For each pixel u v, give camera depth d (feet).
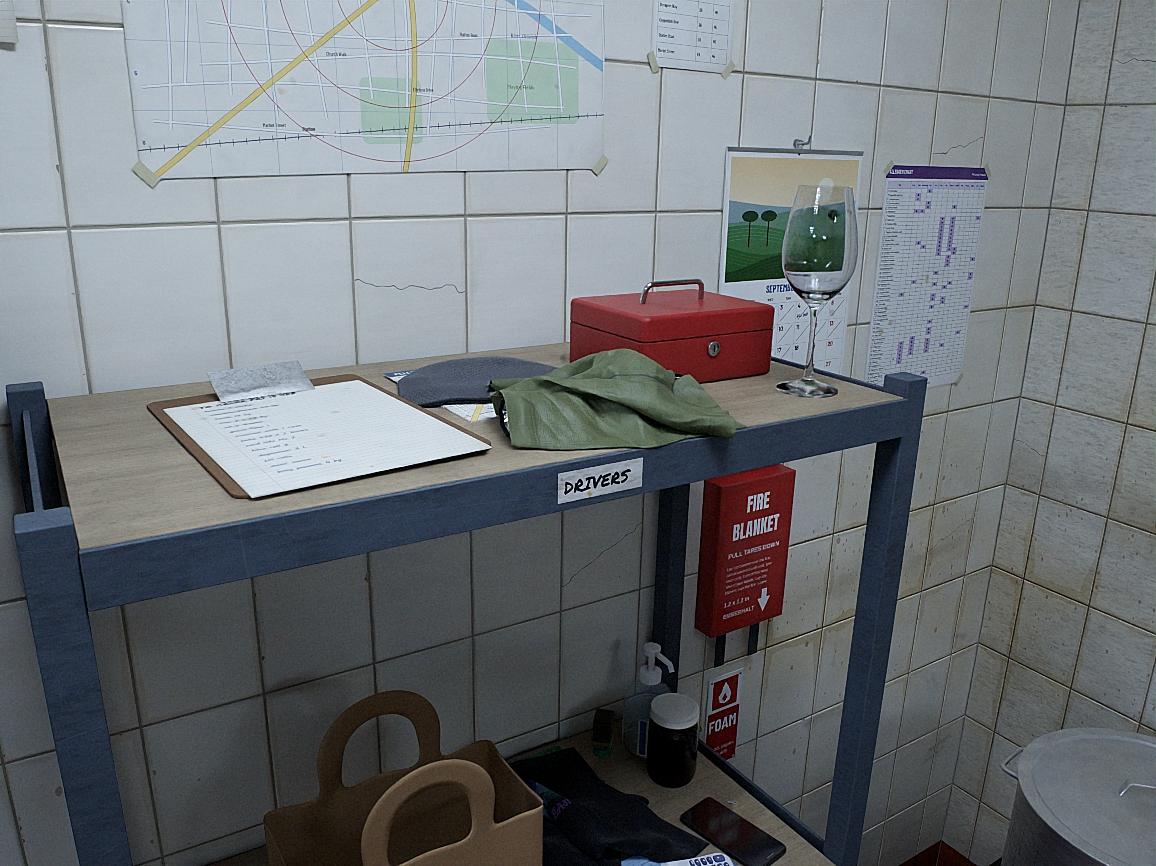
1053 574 6.417
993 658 6.940
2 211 2.938
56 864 3.599
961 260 5.672
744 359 3.548
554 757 4.674
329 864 3.275
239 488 2.284
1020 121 5.650
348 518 2.253
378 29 3.428
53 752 3.485
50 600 1.934
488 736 4.636
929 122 5.200
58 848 3.587
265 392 3.121
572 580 4.662
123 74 3.022
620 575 4.830
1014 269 6.013
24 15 2.827
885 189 5.136
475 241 3.882
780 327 4.931
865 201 5.084
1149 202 5.504
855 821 3.925
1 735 3.360
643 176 4.250
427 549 4.154
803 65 4.590
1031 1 5.415
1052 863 4.569
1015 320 6.172
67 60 2.924
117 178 3.097
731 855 4.022
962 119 5.348
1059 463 6.265
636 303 3.546
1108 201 5.717
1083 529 6.179
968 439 6.234
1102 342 5.887
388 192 3.623
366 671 4.149
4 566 3.220
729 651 5.464
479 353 3.929
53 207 3.015
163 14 3.032
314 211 3.488
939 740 7.124
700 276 4.589
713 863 3.937
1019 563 6.640
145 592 2.031
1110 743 5.217
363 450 2.567
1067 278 6.027
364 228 3.611
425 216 3.739
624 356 2.941
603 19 3.919
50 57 2.899
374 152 3.545
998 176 5.670
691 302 3.597
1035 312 6.259
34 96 2.902
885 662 3.715
